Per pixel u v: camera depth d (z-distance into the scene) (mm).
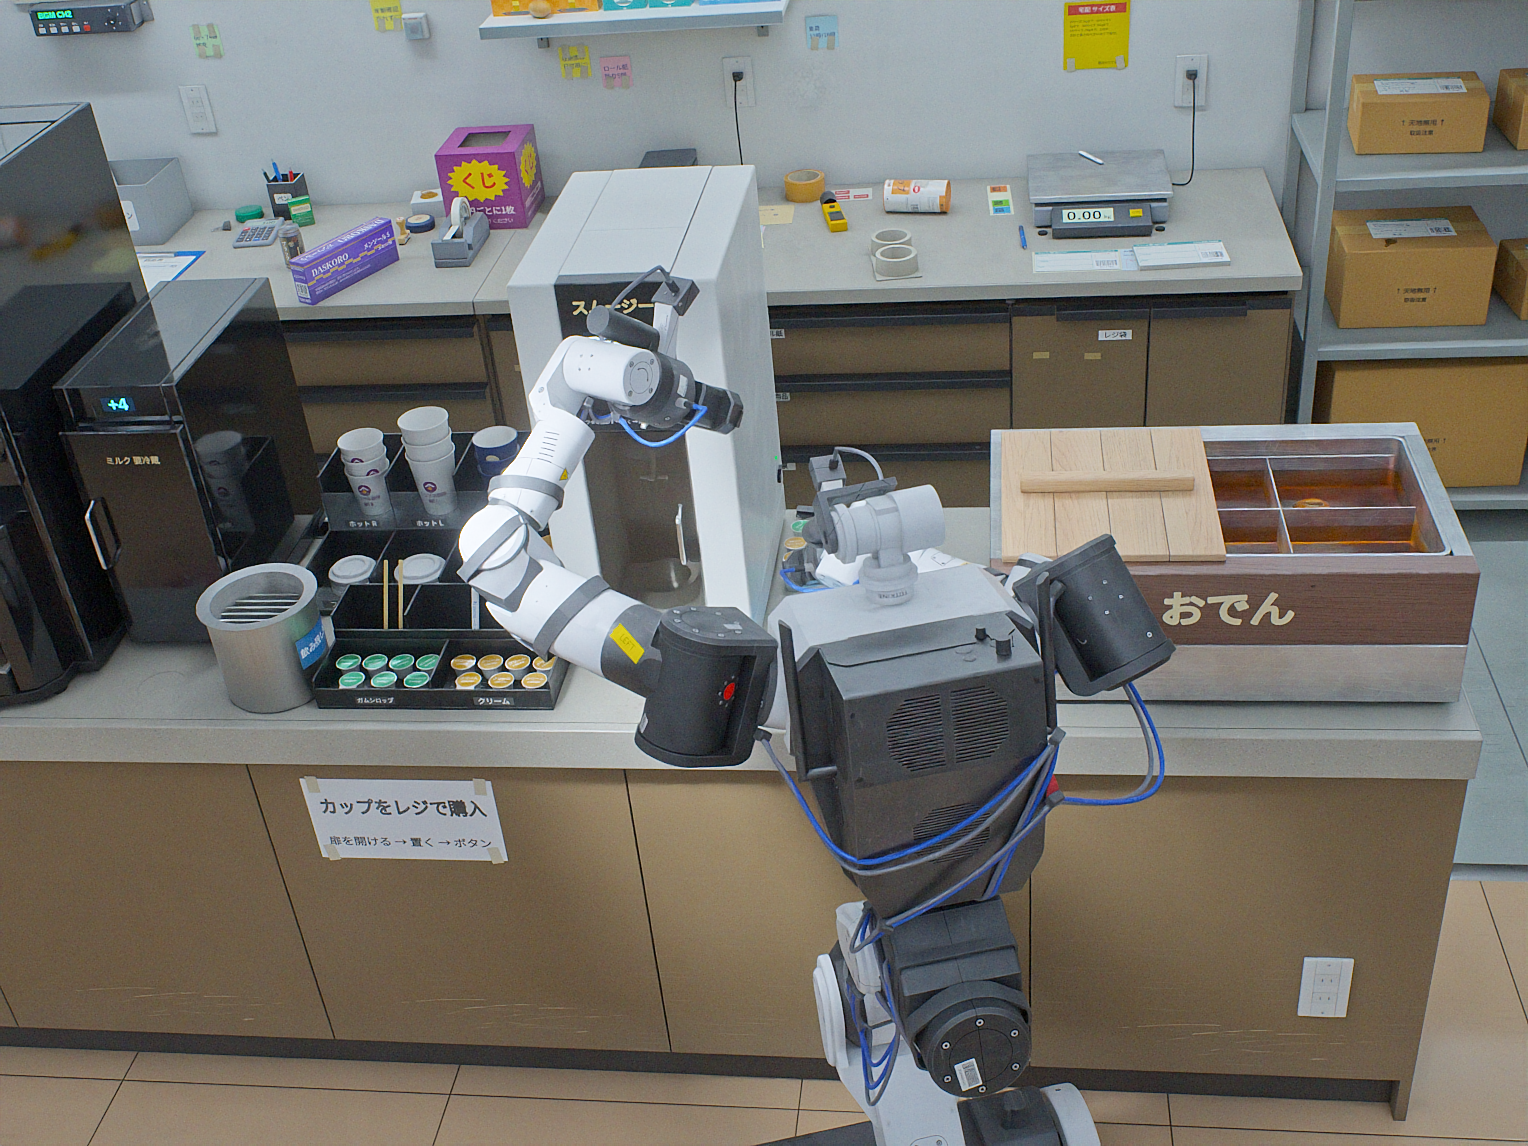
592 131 4193
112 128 4349
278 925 2731
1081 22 3899
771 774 2424
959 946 1769
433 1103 2855
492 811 2531
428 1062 2927
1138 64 3938
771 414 2653
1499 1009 2823
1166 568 2204
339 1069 2936
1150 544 2234
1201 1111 2704
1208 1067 2643
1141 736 2270
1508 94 3646
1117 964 2545
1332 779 2304
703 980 2677
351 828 2588
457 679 2467
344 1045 2930
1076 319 3621
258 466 2674
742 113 4120
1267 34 3865
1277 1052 2606
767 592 2593
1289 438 2459
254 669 2441
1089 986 2578
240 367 2614
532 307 2204
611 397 1951
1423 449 2400
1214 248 3625
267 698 2469
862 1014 2171
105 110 4324
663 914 2607
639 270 2193
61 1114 2906
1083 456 2444
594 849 2550
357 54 4160
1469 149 3613
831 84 4054
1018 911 2511
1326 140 3513
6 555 2438
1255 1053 2613
